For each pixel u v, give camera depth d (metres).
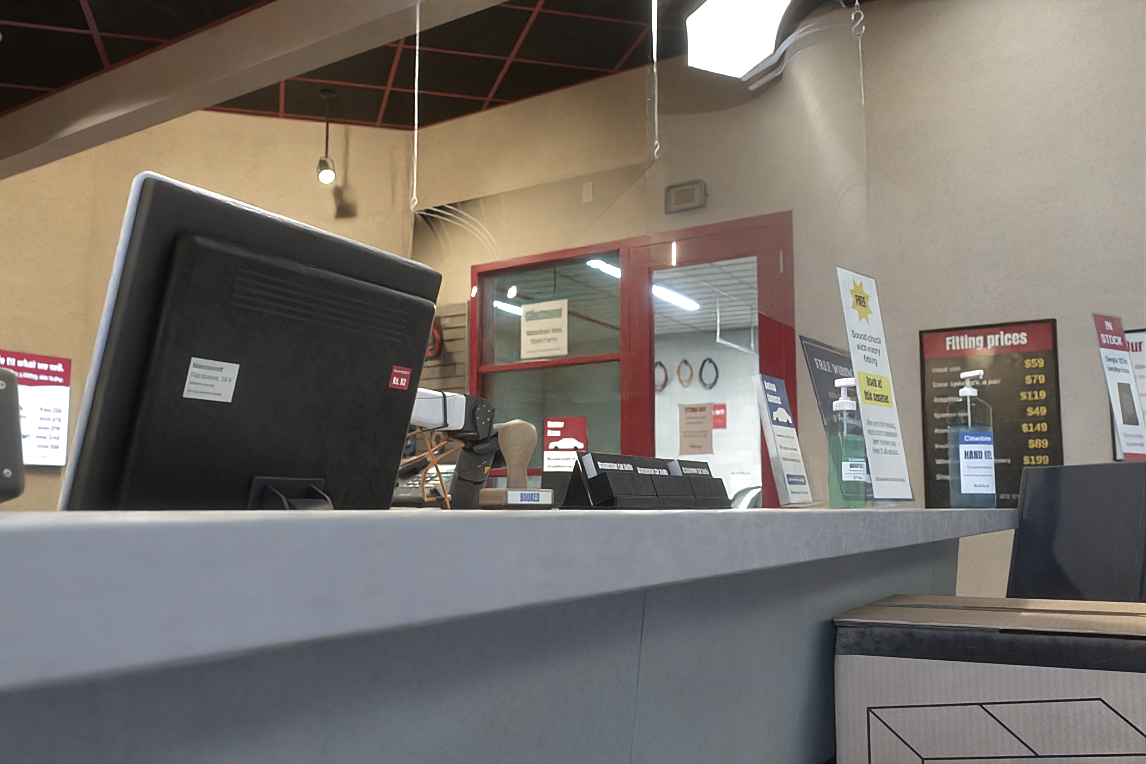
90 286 6.339
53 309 6.127
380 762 0.510
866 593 1.400
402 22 3.250
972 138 4.858
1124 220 4.455
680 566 0.580
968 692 1.111
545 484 2.424
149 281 0.809
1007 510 1.973
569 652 0.675
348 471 1.020
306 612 0.321
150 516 0.276
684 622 0.844
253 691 0.435
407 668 0.526
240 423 0.889
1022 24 4.779
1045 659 1.081
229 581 0.295
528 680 0.631
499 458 1.759
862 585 1.377
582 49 5.761
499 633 0.600
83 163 6.360
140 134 6.521
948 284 4.856
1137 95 4.474
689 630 0.854
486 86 6.267
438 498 1.741
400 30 3.304
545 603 0.450
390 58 5.876
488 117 6.619
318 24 3.385
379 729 0.509
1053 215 4.621
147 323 0.815
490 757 0.598
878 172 5.104
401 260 1.062
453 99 6.466
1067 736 1.065
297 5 3.457
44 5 3.567
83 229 6.334
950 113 4.929
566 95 6.272
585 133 6.162
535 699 0.640
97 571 0.258
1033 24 4.751
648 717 0.790
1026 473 2.150
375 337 1.014
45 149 4.400
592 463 1.095
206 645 0.287
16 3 3.553
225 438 0.878
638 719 0.774
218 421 0.867
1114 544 1.897
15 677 0.238
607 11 5.320
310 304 0.929
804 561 0.792
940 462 4.786
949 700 1.118
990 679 1.102
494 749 0.601
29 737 0.347
